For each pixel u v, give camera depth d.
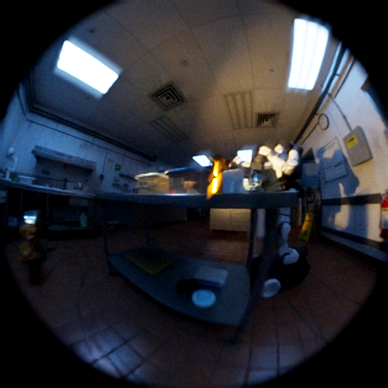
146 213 0.661
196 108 1.818
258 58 0.584
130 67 0.724
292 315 0.210
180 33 0.367
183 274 0.718
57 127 0.847
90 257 0.826
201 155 4.171
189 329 0.303
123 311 0.333
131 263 0.747
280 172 0.859
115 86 0.967
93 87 0.772
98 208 1.988
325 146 0.967
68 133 1.165
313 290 0.306
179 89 1.332
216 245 2.009
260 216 2.328
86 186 1.792
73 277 0.371
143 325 0.273
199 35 0.403
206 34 0.385
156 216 0.744
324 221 1.093
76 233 1.286
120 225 2.669
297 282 0.482
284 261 0.668
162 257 0.927
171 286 0.549
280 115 1.557
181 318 0.398
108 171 2.409
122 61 0.577
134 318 0.308
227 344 0.168
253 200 0.264
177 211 0.994
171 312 0.447
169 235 2.615
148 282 0.548
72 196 1.114
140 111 1.752
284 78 0.727
